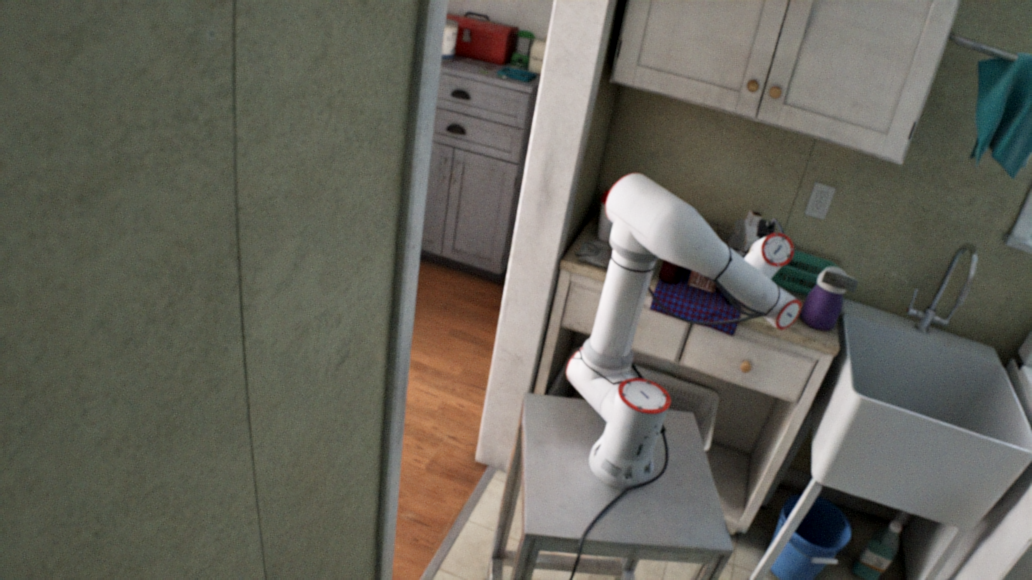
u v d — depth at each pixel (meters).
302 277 0.774
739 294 1.419
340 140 0.759
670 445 1.679
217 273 0.625
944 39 1.580
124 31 0.435
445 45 3.267
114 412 0.541
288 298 0.759
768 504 2.602
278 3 0.580
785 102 1.809
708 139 2.240
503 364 2.350
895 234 2.144
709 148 2.252
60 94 0.403
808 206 2.209
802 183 2.189
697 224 1.280
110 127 0.453
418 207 0.984
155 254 0.538
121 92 0.452
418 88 0.876
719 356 2.079
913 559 2.301
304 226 0.745
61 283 0.452
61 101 0.406
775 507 2.592
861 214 2.159
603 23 1.749
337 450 1.013
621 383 1.510
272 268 0.710
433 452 2.602
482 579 2.144
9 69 0.362
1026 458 1.663
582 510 1.459
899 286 2.211
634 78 1.923
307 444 0.912
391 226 0.958
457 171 3.476
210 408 0.675
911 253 2.149
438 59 0.899
